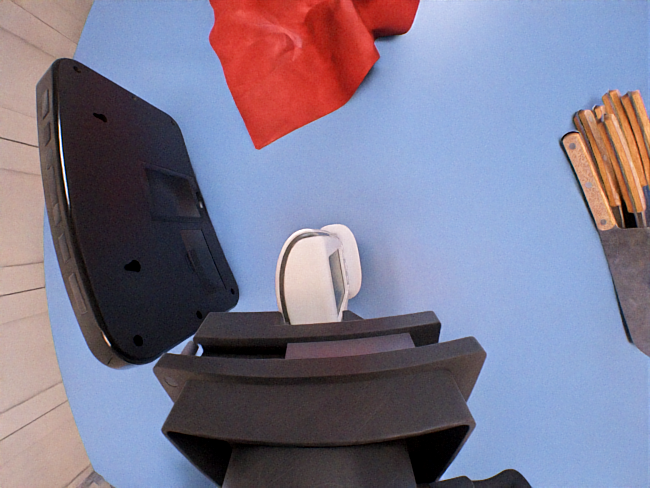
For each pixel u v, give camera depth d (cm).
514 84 19.1
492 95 19.7
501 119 19.9
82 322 8.8
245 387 6.0
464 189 21.1
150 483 31.4
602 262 18.9
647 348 15.8
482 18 18.7
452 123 20.7
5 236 29.4
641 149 13.9
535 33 17.8
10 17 20.4
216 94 23.5
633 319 16.9
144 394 28.2
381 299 22.9
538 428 21.1
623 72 16.1
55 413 37.0
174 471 29.5
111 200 11.9
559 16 16.8
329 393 5.7
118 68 25.4
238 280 24.5
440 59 20.2
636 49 15.2
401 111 21.3
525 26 17.9
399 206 22.1
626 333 18.5
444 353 5.9
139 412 29.0
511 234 20.7
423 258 22.1
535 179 19.8
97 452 33.4
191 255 18.7
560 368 20.4
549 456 20.9
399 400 5.1
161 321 12.7
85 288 8.6
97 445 33.0
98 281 9.4
